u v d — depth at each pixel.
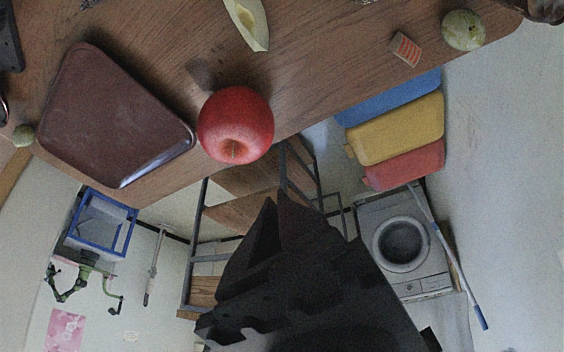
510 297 0.327
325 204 1.931
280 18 0.181
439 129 0.588
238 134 0.202
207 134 0.207
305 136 1.263
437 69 0.431
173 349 2.175
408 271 1.250
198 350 2.295
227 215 1.087
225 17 0.183
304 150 1.268
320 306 0.062
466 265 0.763
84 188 2.018
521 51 0.159
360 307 0.057
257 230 0.116
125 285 2.118
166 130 0.305
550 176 0.170
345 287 0.056
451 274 1.167
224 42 0.205
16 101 0.257
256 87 0.248
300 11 0.174
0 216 0.906
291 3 0.168
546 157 0.173
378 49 0.193
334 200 1.864
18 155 1.076
